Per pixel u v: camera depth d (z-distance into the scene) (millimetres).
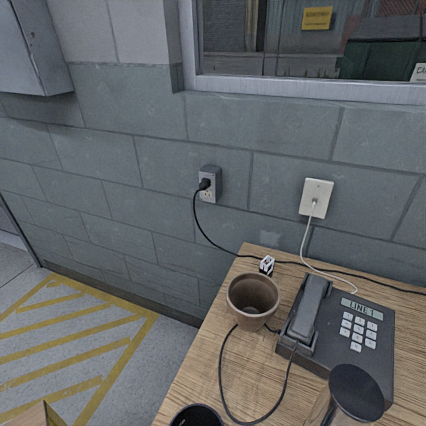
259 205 813
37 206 1345
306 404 461
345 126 603
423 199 622
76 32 737
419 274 730
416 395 472
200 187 746
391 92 592
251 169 757
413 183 612
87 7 687
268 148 703
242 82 704
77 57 779
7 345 1315
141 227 1102
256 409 455
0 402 1116
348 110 583
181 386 486
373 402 255
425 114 535
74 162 1044
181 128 773
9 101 998
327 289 611
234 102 672
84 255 1434
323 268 725
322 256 824
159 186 934
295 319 503
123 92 783
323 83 633
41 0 711
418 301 633
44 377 1190
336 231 758
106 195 1078
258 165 742
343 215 723
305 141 656
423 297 643
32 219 1443
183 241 1045
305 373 502
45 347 1302
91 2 676
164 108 759
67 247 1461
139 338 1335
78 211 1222
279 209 793
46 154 1086
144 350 1284
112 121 858
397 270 749
